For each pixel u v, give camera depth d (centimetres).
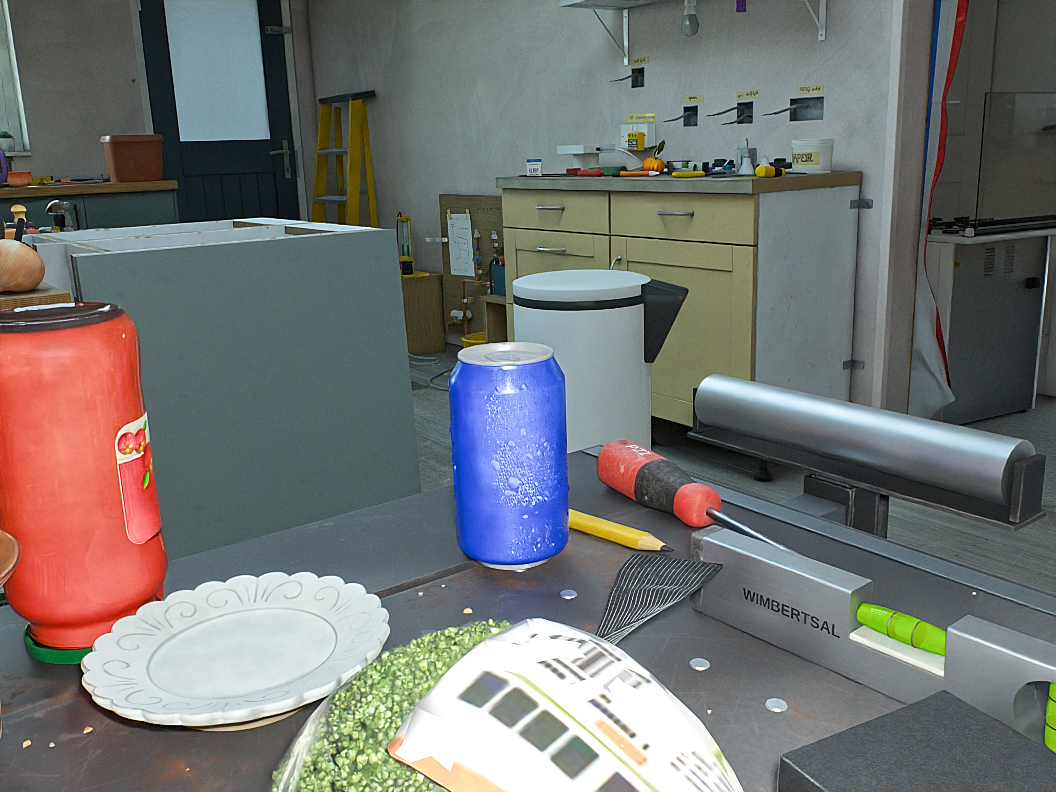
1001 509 60.7
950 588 51.5
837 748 33.2
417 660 22.1
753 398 73.2
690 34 322.2
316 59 566.6
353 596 47.4
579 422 235.0
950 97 390.2
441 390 423.6
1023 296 346.2
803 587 44.2
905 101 284.0
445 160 476.4
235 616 47.2
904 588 51.7
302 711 42.2
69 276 181.9
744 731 39.7
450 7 450.7
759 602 46.5
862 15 285.7
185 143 538.7
